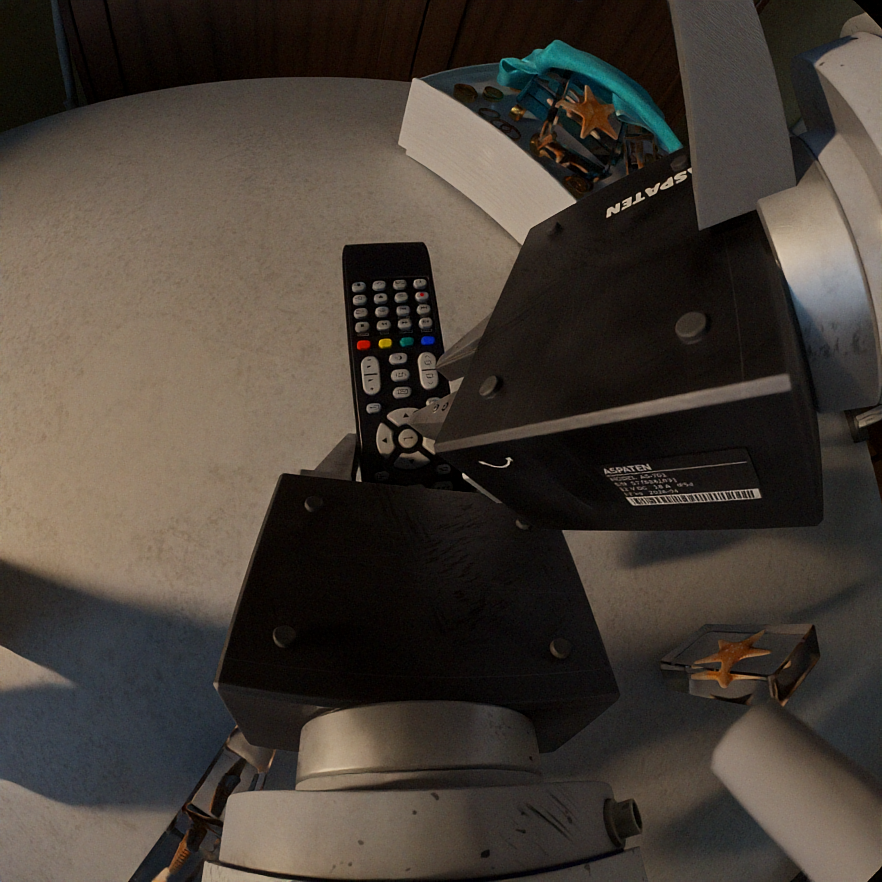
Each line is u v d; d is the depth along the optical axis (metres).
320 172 0.345
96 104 0.330
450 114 0.302
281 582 0.108
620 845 0.053
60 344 0.245
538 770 0.079
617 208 0.103
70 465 0.224
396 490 0.149
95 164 0.300
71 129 0.310
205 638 0.217
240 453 0.256
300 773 0.077
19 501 0.207
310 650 0.093
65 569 0.205
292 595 0.105
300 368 0.282
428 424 0.157
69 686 0.182
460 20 0.430
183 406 0.255
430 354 0.208
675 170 0.090
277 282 0.298
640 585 0.288
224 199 0.314
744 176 0.052
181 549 0.229
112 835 0.153
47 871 0.122
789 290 0.053
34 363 0.235
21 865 0.114
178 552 0.228
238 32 0.392
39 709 0.169
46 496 0.214
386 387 0.204
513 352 0.103
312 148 0.355
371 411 0.200
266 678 0.084
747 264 0.057
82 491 0.222
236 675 0.083
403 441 0.200
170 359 0.262
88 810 0.155
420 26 0.437
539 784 0.056
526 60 0.293
